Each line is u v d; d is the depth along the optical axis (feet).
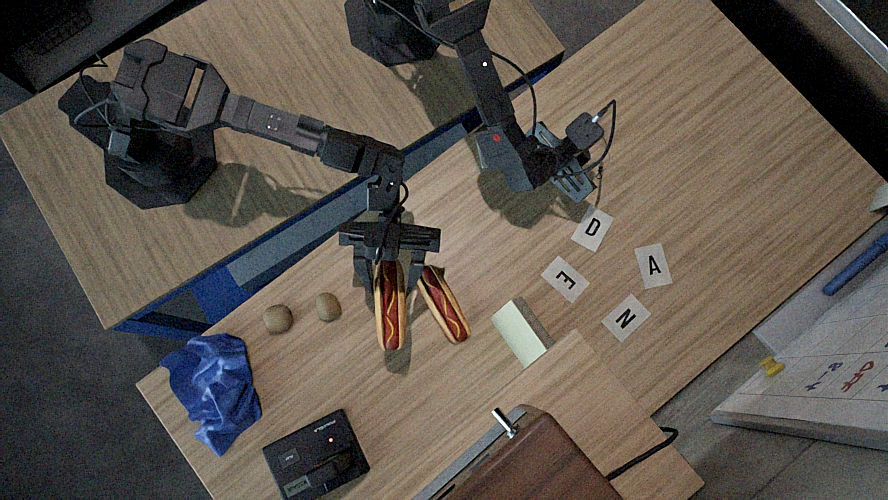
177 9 6.809
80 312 6.170
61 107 3.833
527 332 3.397
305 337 3.681
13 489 5.850
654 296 3.728
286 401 3.609
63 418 5.974
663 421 3.357
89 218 3.880
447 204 3.838
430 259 3.771
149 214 3.885
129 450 5.917
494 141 3.178
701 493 2.268
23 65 6.256
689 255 3.776
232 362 3.475
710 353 3.663
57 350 6.098
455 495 1.669
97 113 3.826
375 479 3.526
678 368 3.646
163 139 3.696
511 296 3.728
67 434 5.945
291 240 5.469
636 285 3.740
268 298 3.725
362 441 3.566
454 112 4.017
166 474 5.875
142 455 5.908
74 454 5.910
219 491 3.514
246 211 3.889
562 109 3.959
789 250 3.782
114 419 5.972
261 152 3.964
